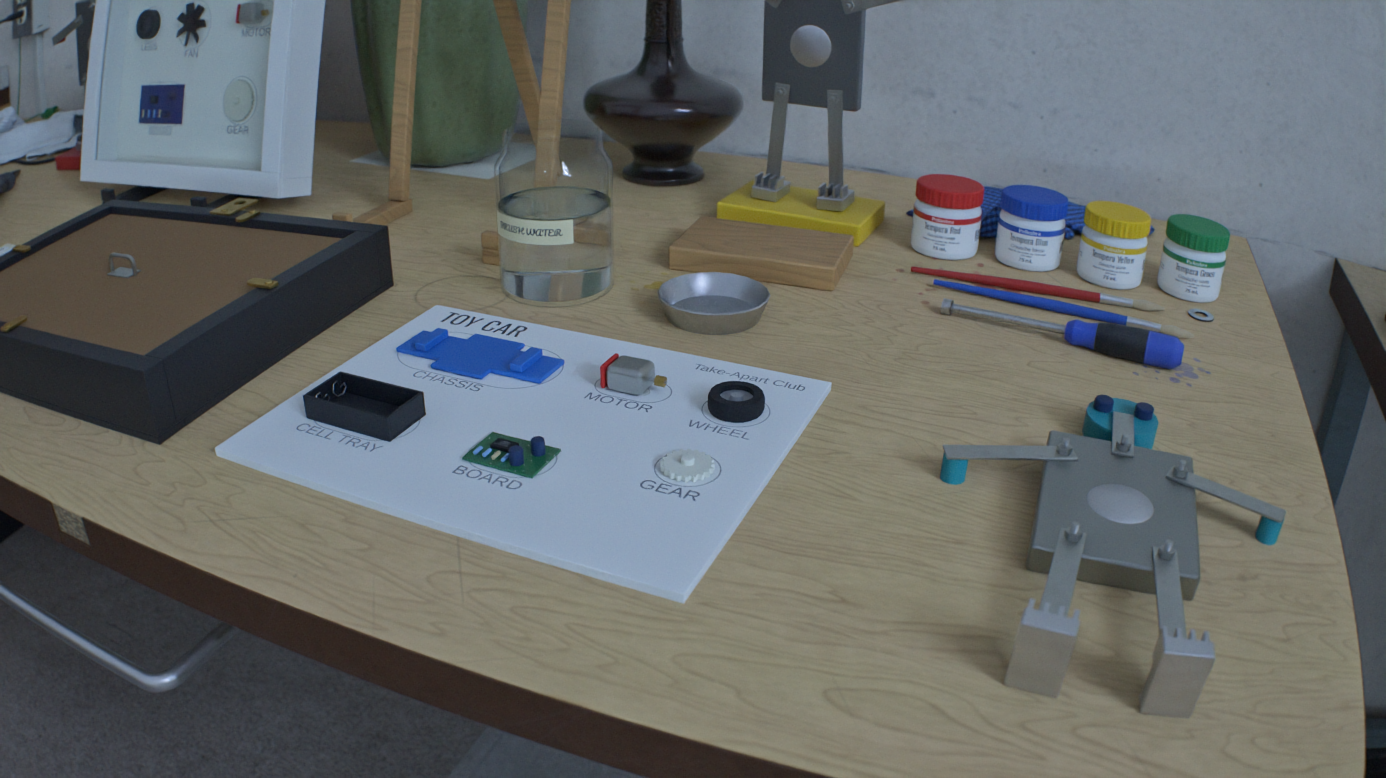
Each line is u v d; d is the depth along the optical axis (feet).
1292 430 1.791
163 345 1.752
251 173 2.803
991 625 1.335
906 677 1.251
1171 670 1.123
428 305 2.279
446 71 3.061
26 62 4.645
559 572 1.444
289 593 1.381
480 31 3.035
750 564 1.463
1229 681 1.197
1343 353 2.756
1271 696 1.158
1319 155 2.661
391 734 4.295
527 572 1.442
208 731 4.206
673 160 3.072
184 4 2.944
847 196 2.698
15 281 2.133
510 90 3.256
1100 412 1.765
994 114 3.060
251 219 2.387
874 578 1.432
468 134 3.205
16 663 4.406
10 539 5.362
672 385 1.910
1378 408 2.880
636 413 1.817
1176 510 1.483
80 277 2.134
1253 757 1.065
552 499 1.577
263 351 1.973
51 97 4.658
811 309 2.268
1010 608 1.365
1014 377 1.986
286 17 2.656
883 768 1.116
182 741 4.128
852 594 1.401
